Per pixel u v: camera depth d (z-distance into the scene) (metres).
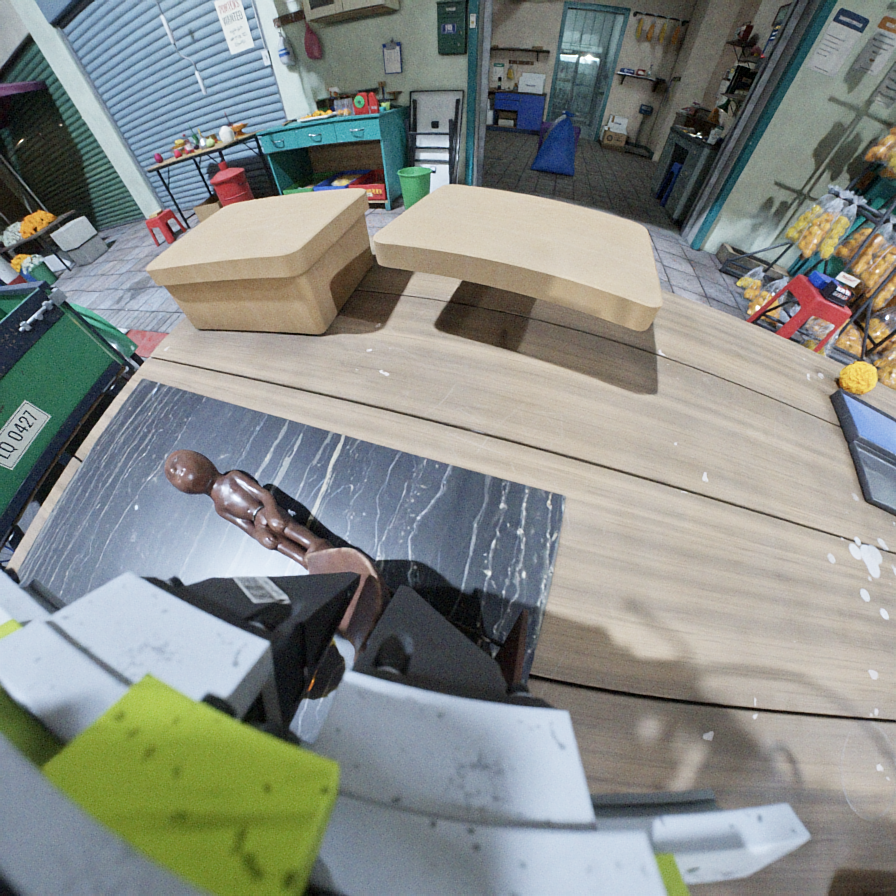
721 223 1.710
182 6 1.166
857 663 0.110
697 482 0.187
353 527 0.184
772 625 0.134
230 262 0.197
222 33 1.367
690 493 0.184
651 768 0.108
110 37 1.294
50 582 0.160
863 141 0.833
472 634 0.141
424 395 0.230
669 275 1.690
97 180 2.738
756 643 0.131
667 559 0.164
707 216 1.703
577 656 0.143
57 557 0.170
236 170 1.840
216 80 1.702
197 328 0.289
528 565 0.169
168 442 0.220
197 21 1.273
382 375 0.242
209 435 0.221
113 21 1.186
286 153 2.030
